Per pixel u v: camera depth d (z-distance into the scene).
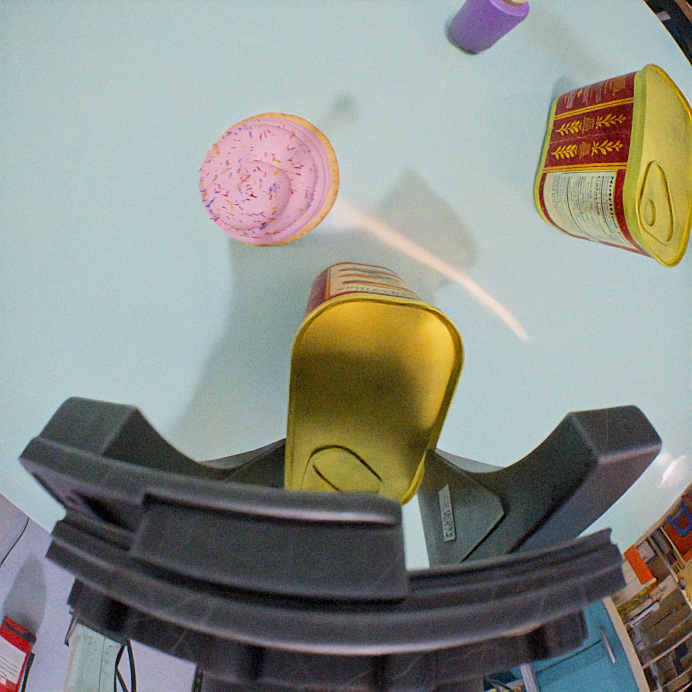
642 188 0.075
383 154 0.145
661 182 0.073
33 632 0.393
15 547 0.627
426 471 0.118
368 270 0.145
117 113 0.122
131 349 0.185
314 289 0.139
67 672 0.094
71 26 0.078
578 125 0.104
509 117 0.132
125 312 0.174
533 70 0.116
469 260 0.169
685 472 0.323
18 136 0.110
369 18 0.108
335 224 0.160
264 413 0.207
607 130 0.085
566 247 0.164
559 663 0.761
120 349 0.185
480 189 0.152
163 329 0.180
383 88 0.129
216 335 0.183
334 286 0.116
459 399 0.207
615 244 0.113
